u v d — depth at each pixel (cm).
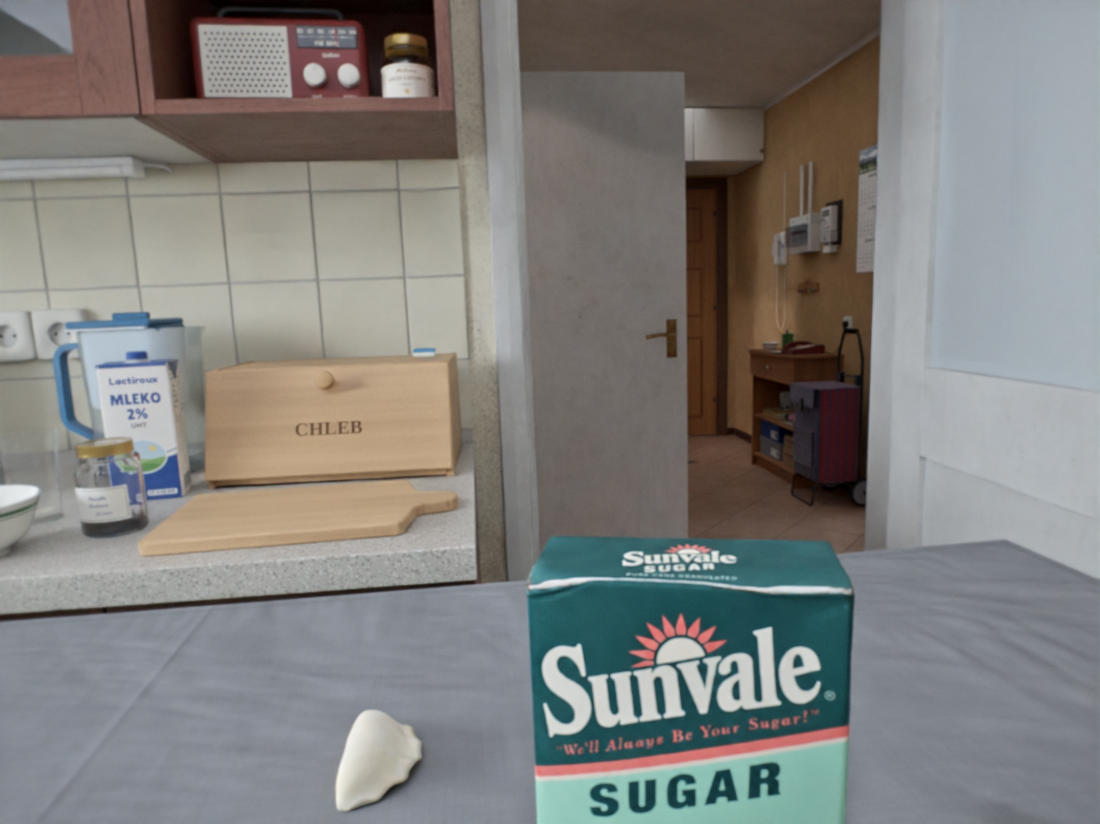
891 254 151.8
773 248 501.6
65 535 85.8
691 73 437.9
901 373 142.7
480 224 132.0
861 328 408.3
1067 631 53.1
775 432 476.7
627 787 21.0
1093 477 96.6
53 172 115.2
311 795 38.2
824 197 442.0
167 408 99.6
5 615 76.4
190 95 105.0
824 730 19.8
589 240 277.1
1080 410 98.3
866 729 42.2
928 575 64.7
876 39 376.2
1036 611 56.6
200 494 103.4
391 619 59.7
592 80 267.9
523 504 140.1
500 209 130.7
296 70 100.9
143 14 90.8
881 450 159.8
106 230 124.1
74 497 104.1
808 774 20.1
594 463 291.3
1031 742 40.3
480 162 130.3
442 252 131.3
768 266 531.5
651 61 413.2
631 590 20.1
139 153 114.6
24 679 51.5
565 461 289.8
